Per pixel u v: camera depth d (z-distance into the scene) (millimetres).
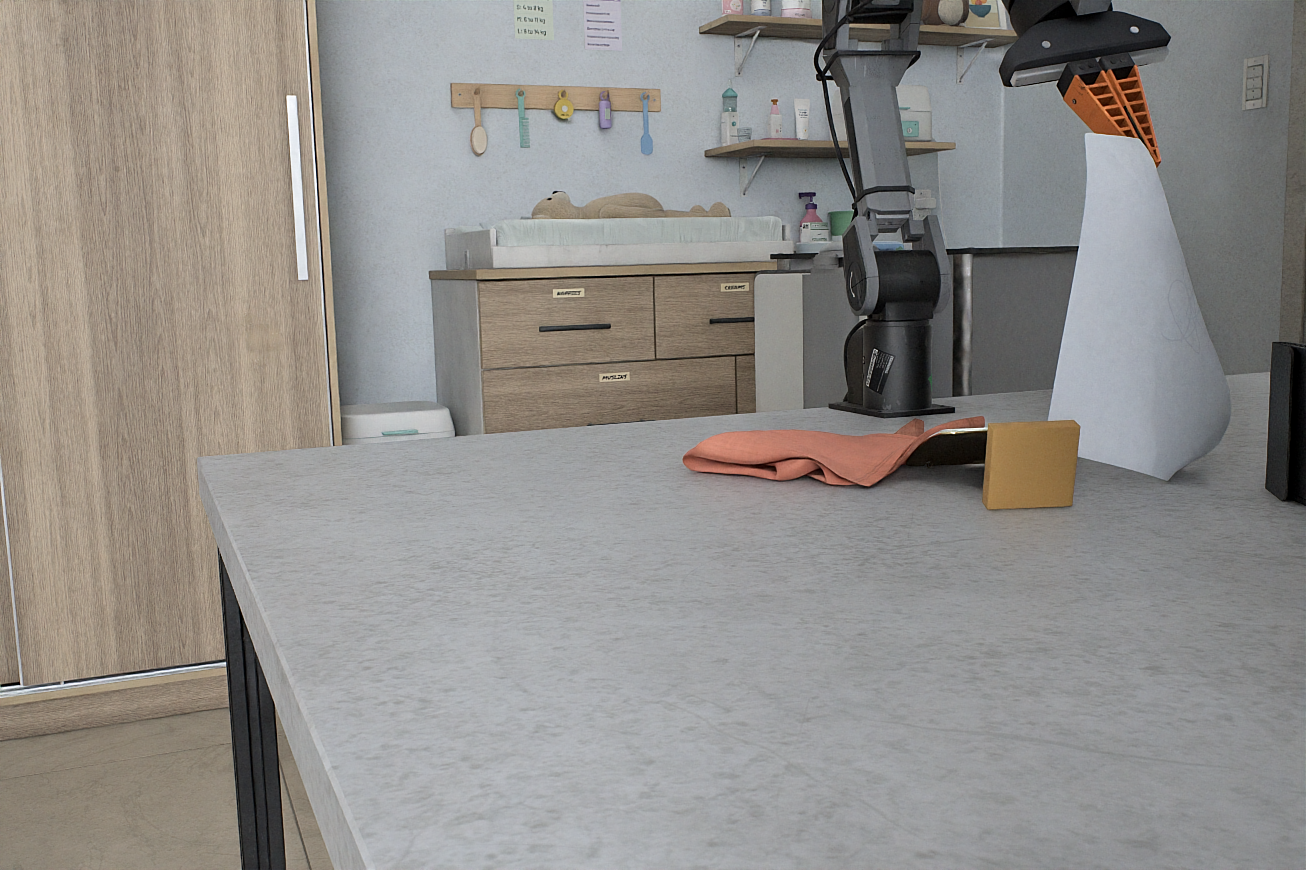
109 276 2293
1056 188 3595
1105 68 832
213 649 2443
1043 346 2157
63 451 2298
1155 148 804
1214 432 804
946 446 822
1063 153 3557
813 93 3537
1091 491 767
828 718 400
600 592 561
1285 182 2881
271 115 2367
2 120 2197
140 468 2352
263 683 1010
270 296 2405
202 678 2466
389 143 3106
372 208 3109
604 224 2849
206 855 1860
